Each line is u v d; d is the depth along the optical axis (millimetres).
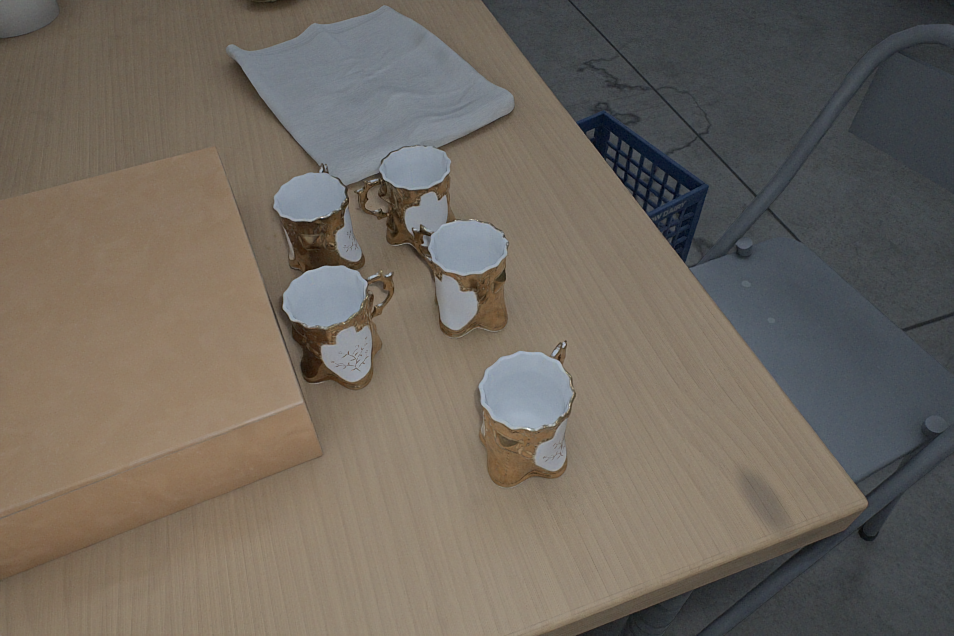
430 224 591
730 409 504
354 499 462
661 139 1951
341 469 476
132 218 544
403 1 928
